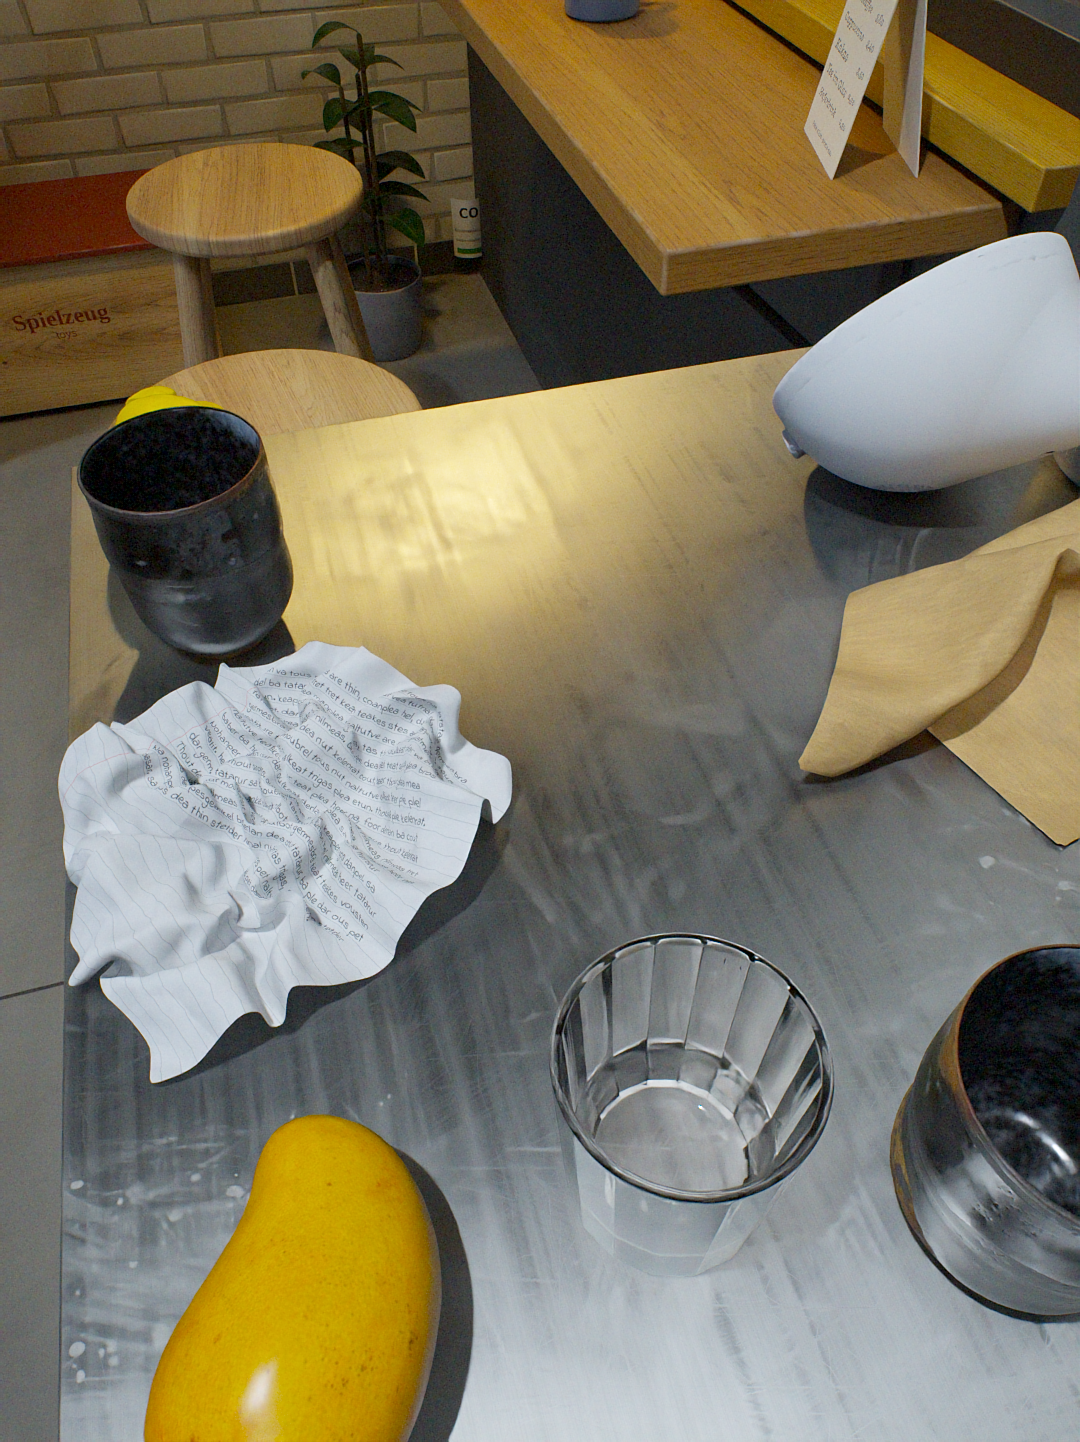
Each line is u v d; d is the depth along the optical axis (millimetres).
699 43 1059
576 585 564
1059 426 524
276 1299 282
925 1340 328
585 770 480
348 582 568
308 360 1189
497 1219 353
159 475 518
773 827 458
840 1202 355
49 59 2192
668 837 455
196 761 476
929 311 498
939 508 604
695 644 533
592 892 437
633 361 1750
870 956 416
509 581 567
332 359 1189
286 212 1451
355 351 1586
